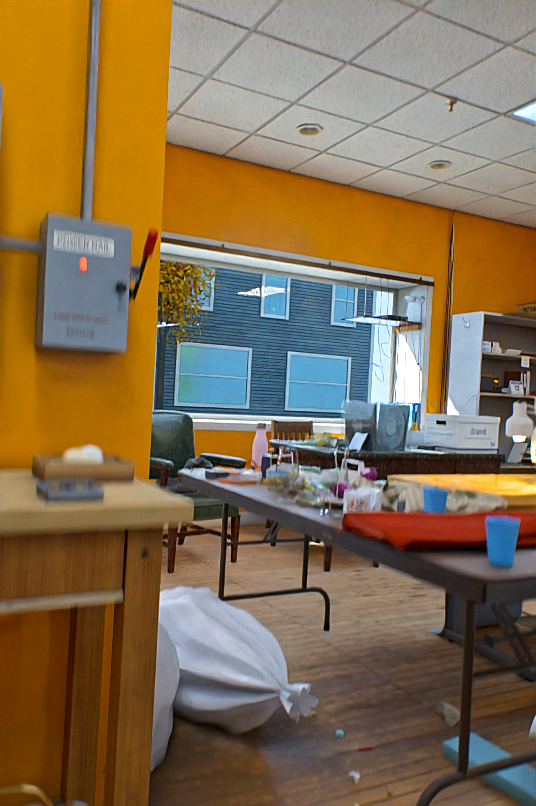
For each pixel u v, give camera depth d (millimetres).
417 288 6500
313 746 2076
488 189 5843
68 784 1364
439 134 4720
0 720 1394
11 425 1384
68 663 1406
